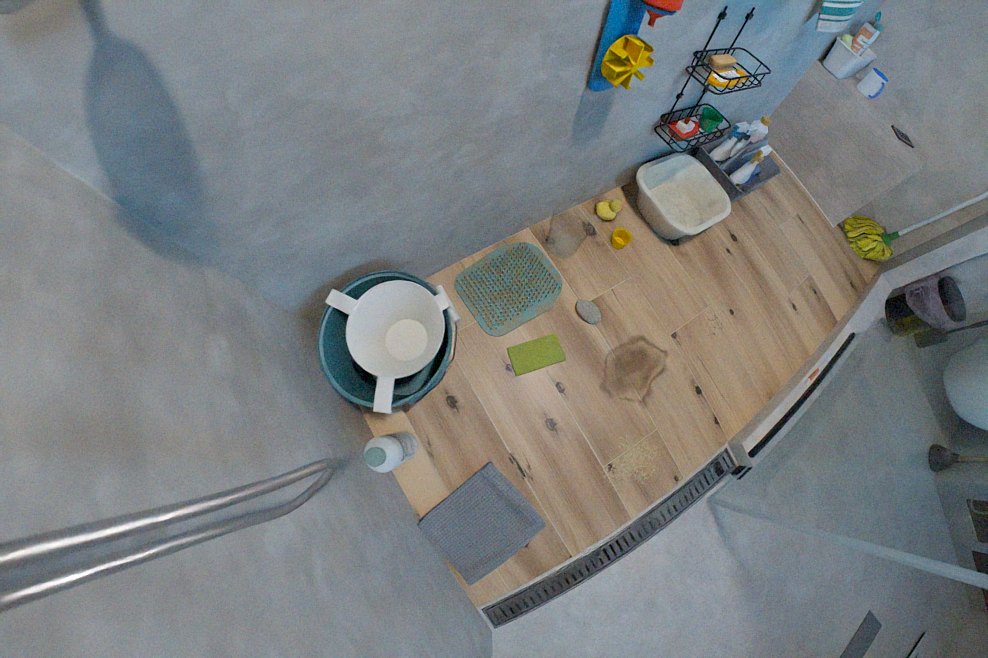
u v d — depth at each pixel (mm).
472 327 936
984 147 437
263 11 210
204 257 441
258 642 197
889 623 588
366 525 538
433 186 627
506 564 771
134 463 192
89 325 195
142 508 177
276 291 637
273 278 597
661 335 928
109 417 186
